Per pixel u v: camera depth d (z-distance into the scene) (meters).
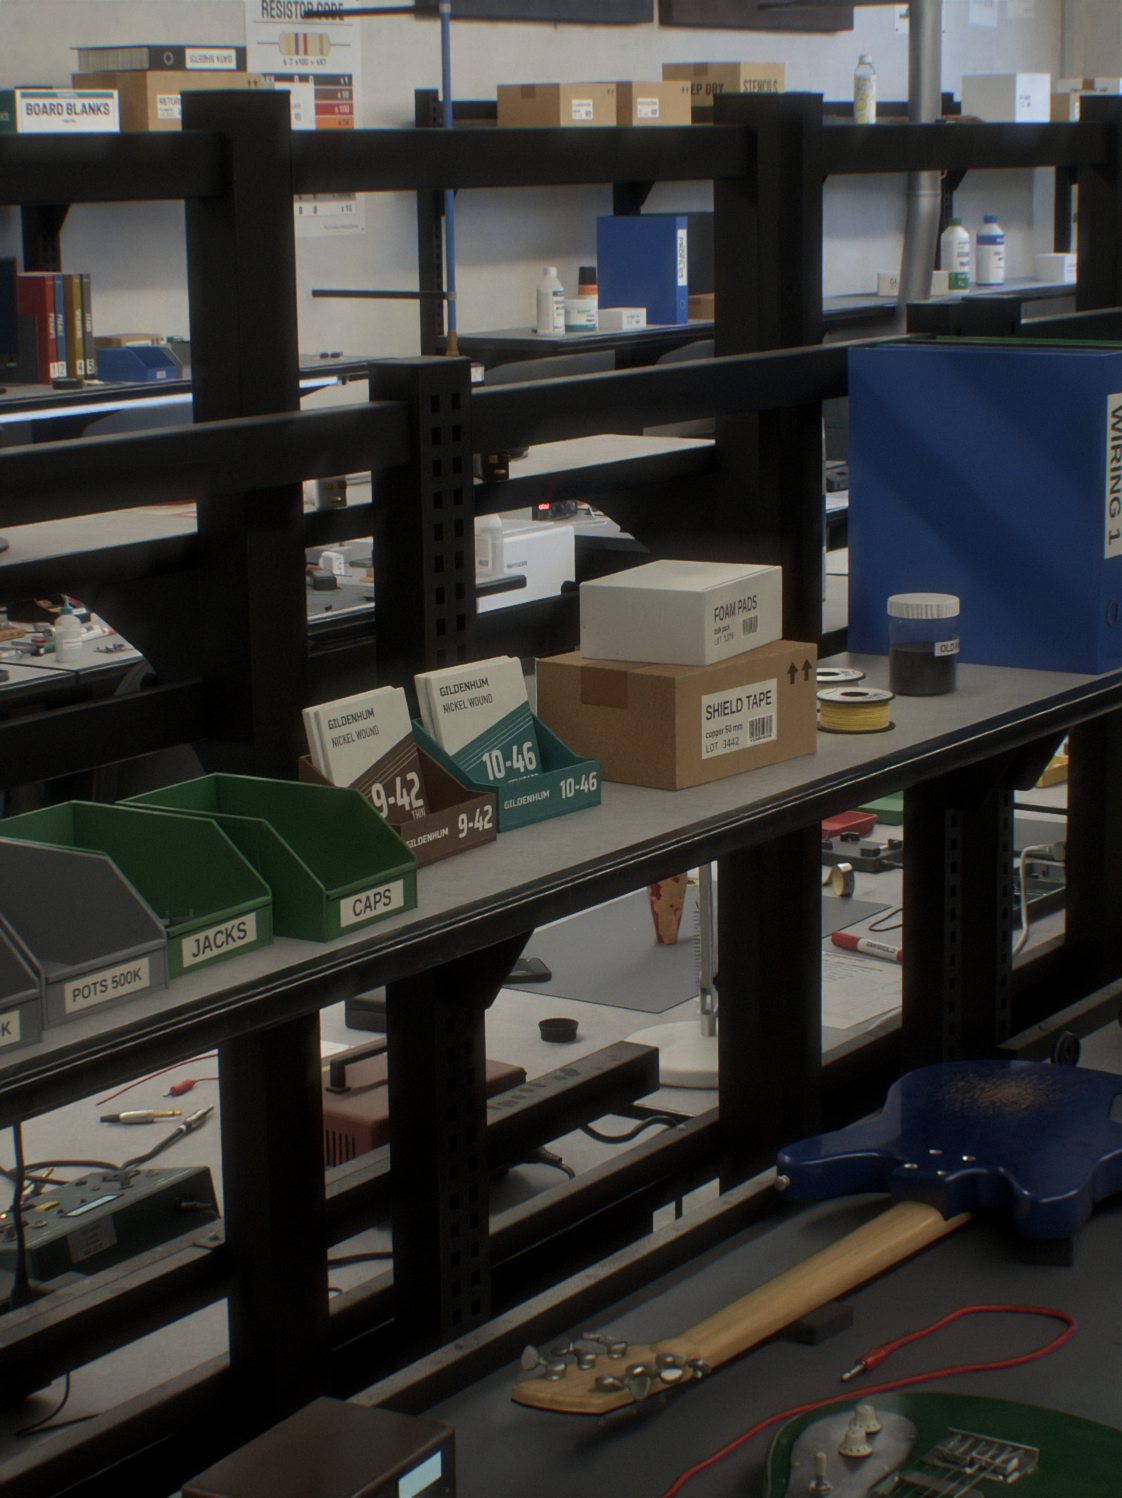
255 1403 2.513
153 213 7.424
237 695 2.392
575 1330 2.669
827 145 3.046
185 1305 2.470
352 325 8.098
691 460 2.974
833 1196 2.895
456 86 8.367
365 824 2.036
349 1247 2.883
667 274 8.470
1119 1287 2.749
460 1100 2.548
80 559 2.285
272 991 1.850
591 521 8.279
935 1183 2.825
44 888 1.887
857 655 2.980
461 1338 2.576
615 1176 2.987
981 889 3.352
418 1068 2.524
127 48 6.898
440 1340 2.561
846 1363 2.588
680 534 3.065
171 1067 3.447
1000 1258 2.824
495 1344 2.578
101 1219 2.730
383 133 2.464
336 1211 2.623
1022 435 2.851
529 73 8.639
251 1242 2.485
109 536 2.371
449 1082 2.596
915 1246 2.787
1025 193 11.258
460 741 2.283
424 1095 2.525
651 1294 2.749
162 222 7.454
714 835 2.256
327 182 2.413
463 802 2.225
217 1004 1.815
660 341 8.465
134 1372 2.598
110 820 1.998
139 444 2.158
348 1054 3.004
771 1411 2.493
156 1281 2.437
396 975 1.950
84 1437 2.391
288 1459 2.202
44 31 7.062
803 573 3.072
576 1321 2.679
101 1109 3.307
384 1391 2.470
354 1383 2.756
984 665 2.914
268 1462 2.198
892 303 9.421
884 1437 2.329
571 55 8.799
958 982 3.292
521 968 3.789
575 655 2.460
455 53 8.349
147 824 1.981
